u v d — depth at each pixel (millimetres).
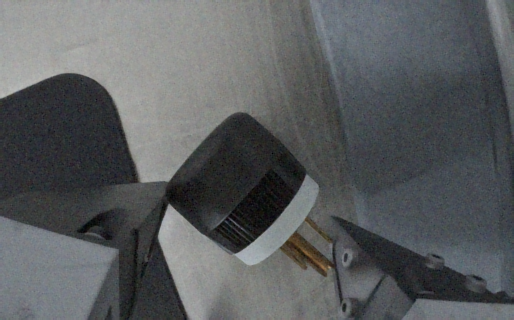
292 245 105
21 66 139
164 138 144
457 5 132
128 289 78
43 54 139
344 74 134
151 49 140
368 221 139
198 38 141
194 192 94
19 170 140
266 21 141
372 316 82
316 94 144
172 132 144
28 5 136
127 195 96
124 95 142
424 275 84
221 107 143
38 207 69
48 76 140
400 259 93
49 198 76
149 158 144
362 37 133
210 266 149
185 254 148
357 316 89
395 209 139
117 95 142
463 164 138
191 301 150
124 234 69
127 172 141
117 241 65
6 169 139
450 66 135
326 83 144
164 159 144
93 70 140
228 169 93
